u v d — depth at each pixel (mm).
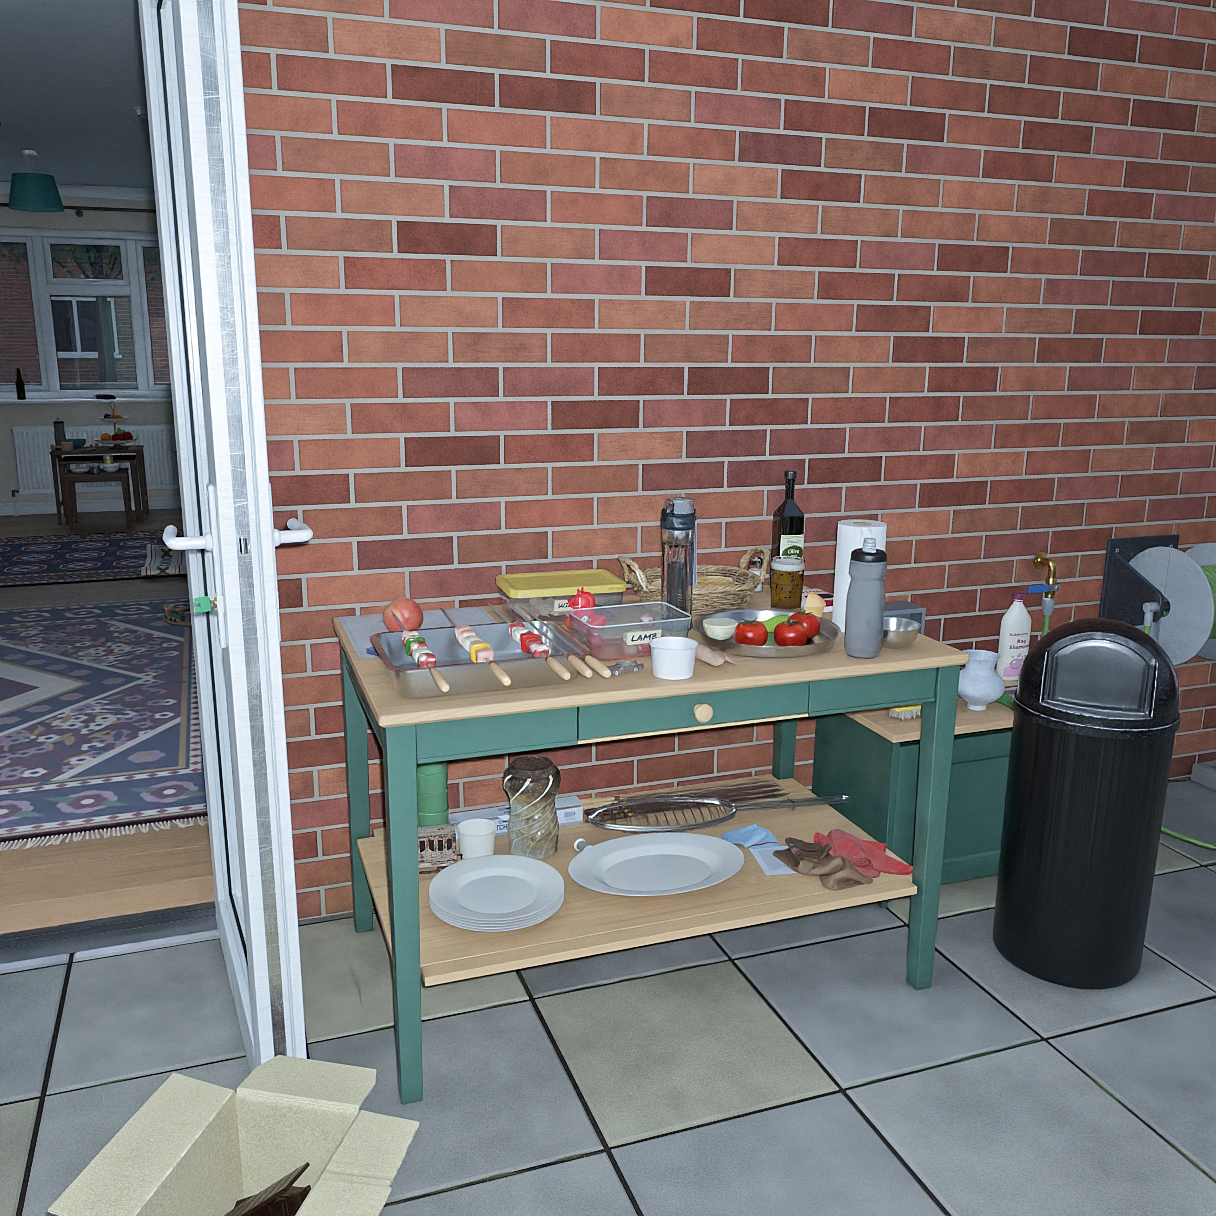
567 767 2722
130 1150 1467
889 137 2621
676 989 2314
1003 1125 1921
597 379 2518
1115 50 2773
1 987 2304
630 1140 1883
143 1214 1393
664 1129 1906
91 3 3538
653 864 2336
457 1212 1722
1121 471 3099
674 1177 1796
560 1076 2042
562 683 1931
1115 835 2225
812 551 2811
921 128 2642
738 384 2634
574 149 2377
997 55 2665
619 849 2367
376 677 1967
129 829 3040
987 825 2715
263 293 2232
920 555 2927
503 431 2472
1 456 8158
